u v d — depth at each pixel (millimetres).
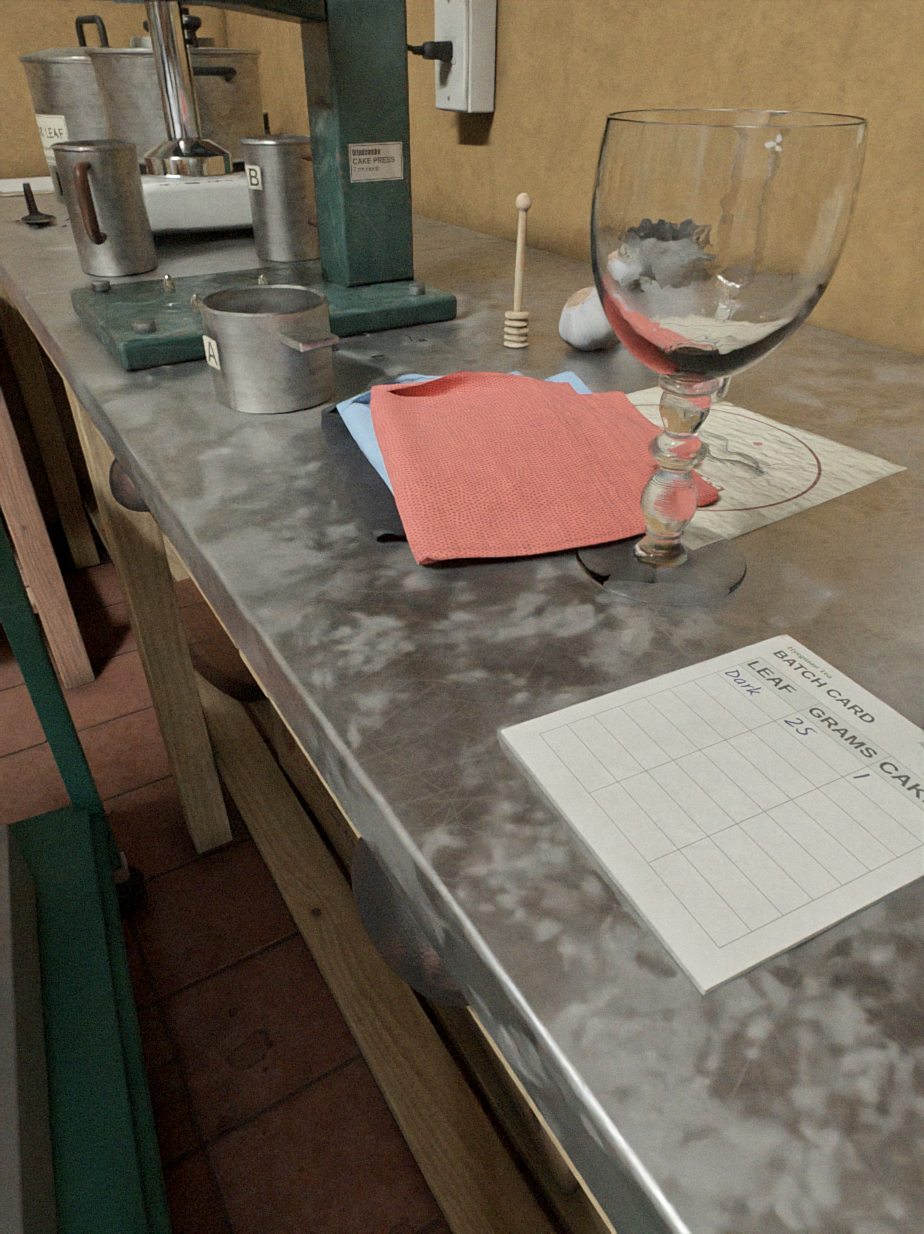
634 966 210
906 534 401
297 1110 952
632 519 388
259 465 467
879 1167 172
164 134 979
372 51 647
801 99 667
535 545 378
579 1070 188
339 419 493
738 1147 175
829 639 328
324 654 319
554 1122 203
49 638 1513
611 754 269
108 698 1564
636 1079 186
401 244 737
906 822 245
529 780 264
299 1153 915
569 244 957
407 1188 886
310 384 535
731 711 287
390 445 417
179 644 1055
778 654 314
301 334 502
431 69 1087
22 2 1461
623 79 817
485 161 1046
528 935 217
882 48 603
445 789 260
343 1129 935
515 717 289
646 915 219
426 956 295
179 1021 1040
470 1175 746
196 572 415
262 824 1088
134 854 1257
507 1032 214
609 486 412
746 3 683
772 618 340
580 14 840
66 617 1510
